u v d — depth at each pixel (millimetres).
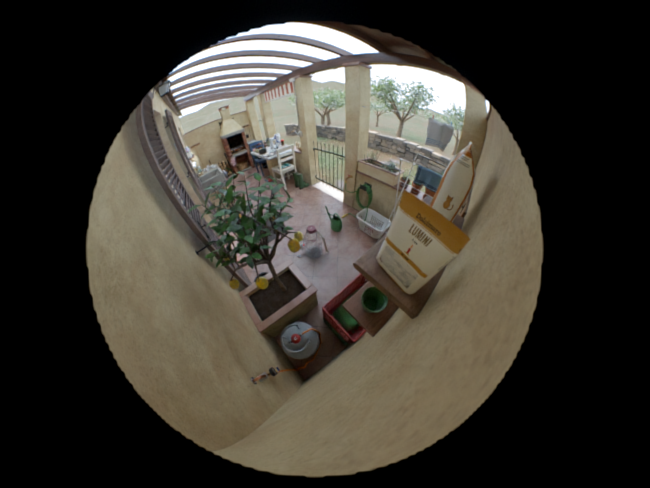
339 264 1950
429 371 88
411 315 280
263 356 814
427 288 301
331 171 3771
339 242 2183
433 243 204
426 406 51
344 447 55
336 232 2314
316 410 200
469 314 96
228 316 774
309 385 622
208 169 2687
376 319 592
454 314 128
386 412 79
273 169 3110
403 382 108
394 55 555
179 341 290
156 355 175
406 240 245
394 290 310
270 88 2278
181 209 669
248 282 1669
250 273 1961
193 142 3146
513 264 58
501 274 74
